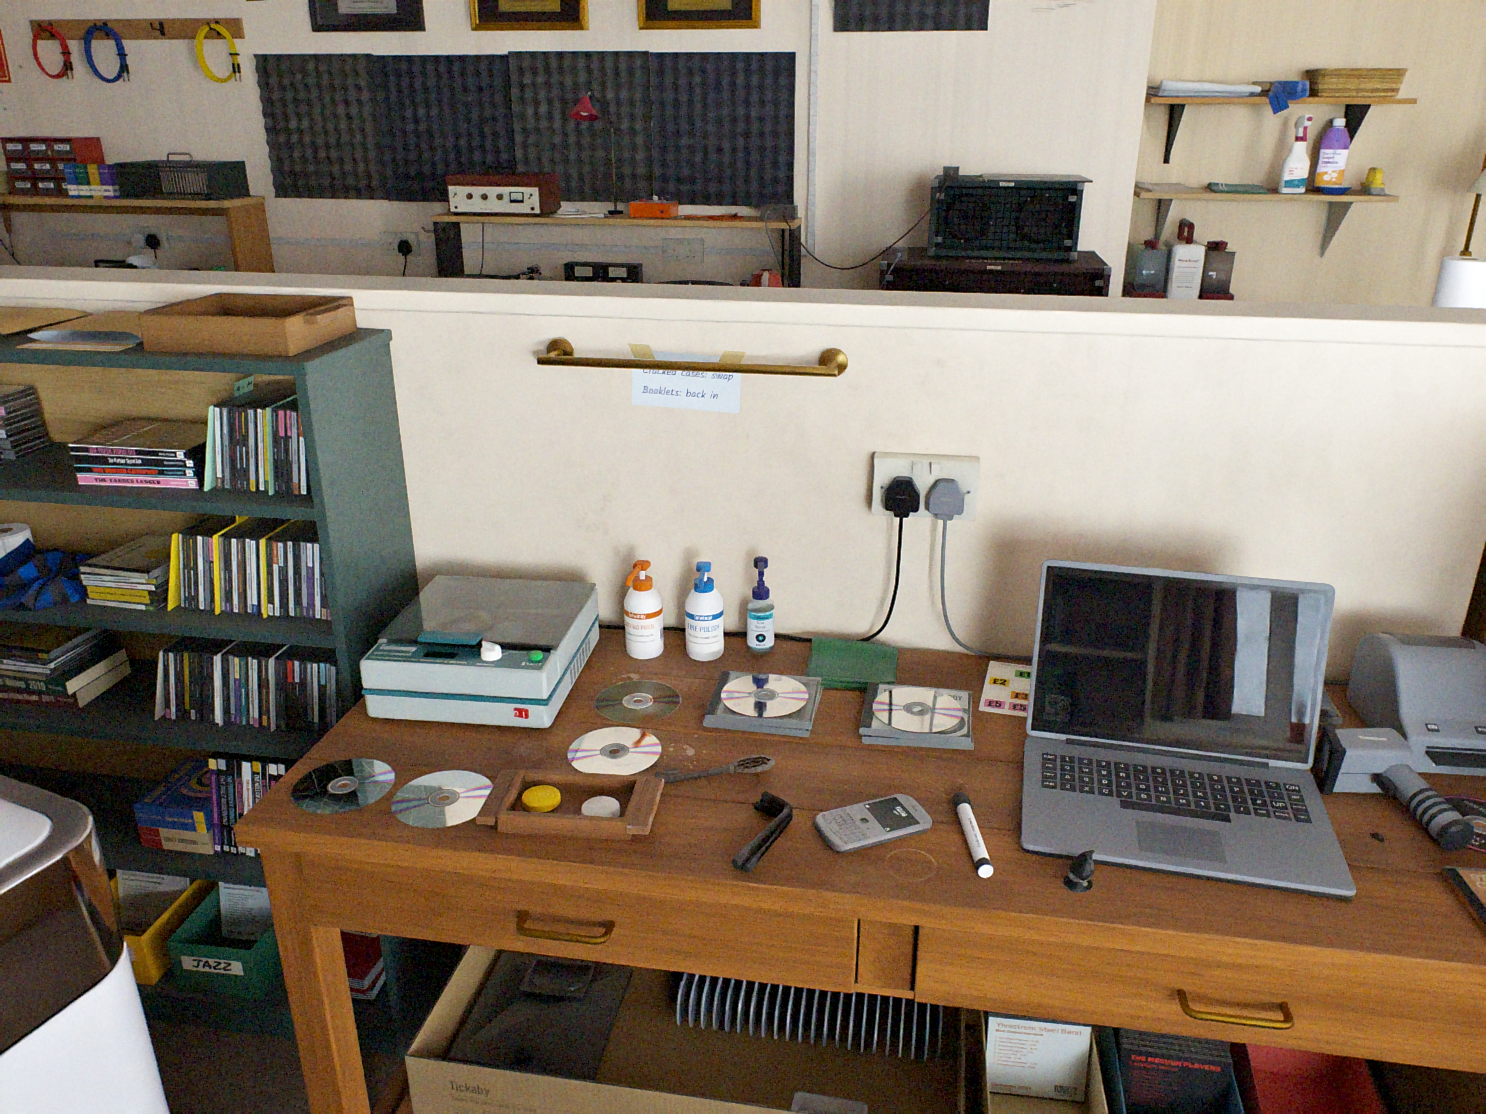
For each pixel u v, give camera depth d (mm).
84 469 1624
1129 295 4033
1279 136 3957
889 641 1720
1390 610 1572
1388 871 1211
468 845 1250
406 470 1752
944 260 3556
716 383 1615
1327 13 3798
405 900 1295
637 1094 1499
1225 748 1384
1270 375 1484
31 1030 829
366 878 1293
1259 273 4132
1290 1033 1157
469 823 1288
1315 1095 1621
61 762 2090
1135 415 1533
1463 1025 1119
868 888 1183
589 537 1741
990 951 1183
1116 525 1593
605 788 1337
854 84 3805
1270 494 1541
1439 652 1424
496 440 1708
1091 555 1616
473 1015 1720
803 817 1300
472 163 4099
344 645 1607
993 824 1289
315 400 1487
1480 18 3730
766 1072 1655
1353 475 1513
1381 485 1512
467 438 1714
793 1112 1463
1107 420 1541
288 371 1456
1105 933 1137
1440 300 1978
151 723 1764
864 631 1721
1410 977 1096
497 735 1467
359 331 1647
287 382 1723
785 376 1595
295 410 1535
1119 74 3660
